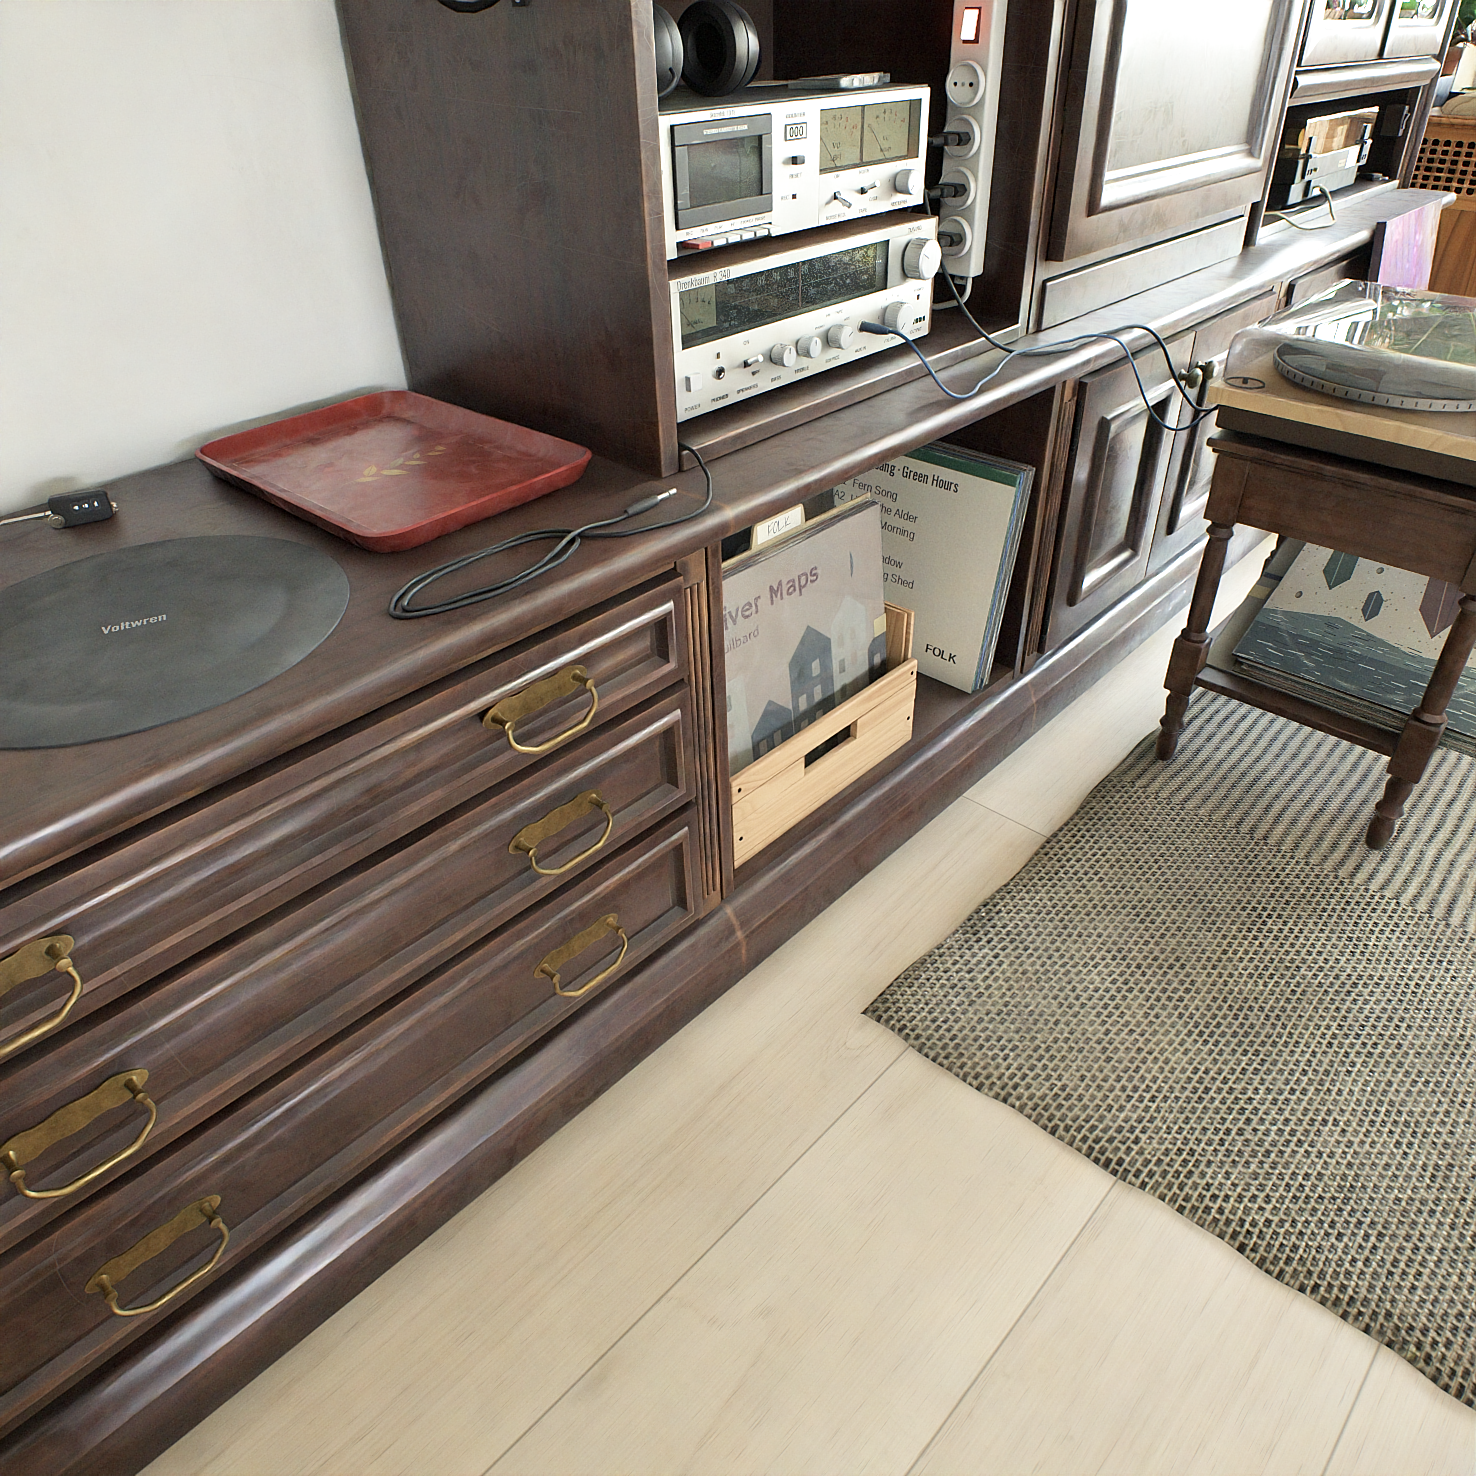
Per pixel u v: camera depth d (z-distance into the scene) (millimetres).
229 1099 762
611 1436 830
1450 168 2578
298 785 704
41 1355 721
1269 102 1526
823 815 1290
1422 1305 884
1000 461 1389
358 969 806
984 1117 1064
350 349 1126
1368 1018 1141
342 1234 895
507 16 827
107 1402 775
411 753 771
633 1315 910
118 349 961
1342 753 1539
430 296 1077
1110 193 1286
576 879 972
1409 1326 871
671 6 1222
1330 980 1187
